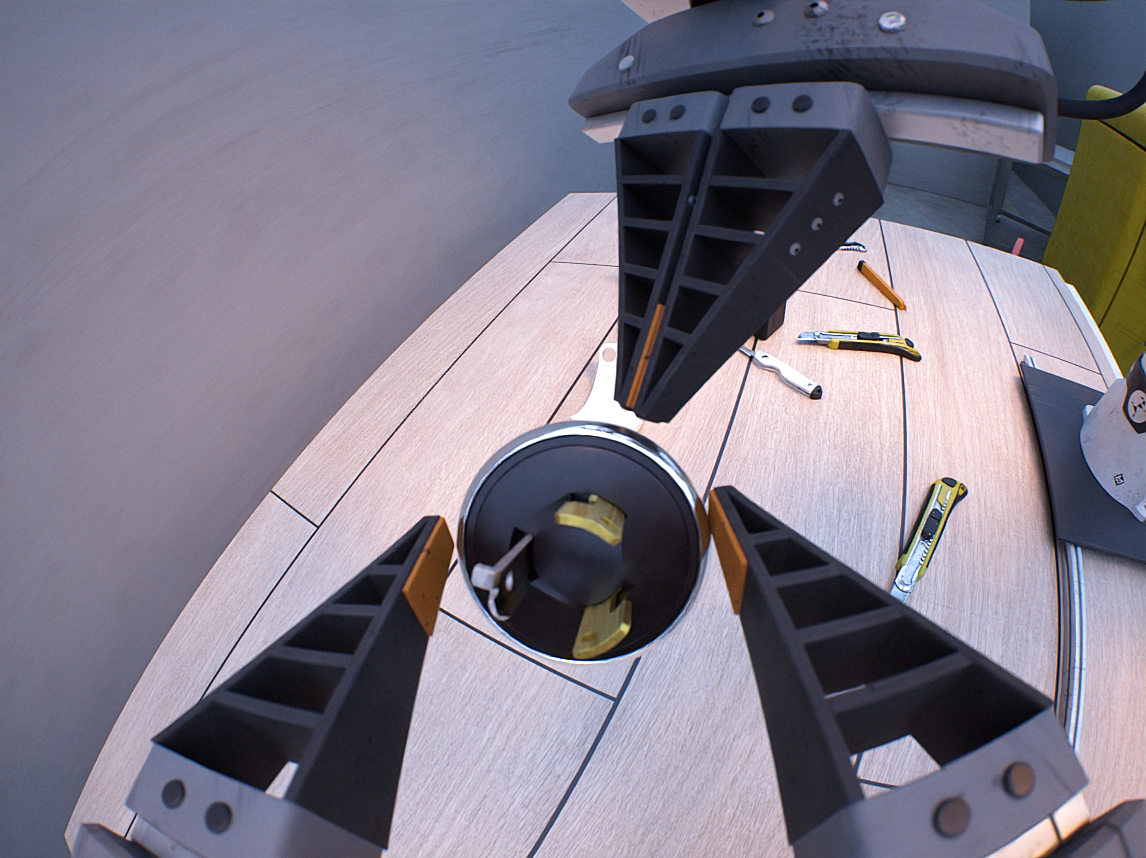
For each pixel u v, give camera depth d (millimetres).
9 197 212
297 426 748
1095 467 284
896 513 382
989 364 466
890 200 2521
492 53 863
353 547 504
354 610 67
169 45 319
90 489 414
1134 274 483
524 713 345
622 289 103
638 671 352
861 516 393
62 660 348
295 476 614
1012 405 413
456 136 875
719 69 78
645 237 105
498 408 614
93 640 408
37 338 309
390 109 707
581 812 277
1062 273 887
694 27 83
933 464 403
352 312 796
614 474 89
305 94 551
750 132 75
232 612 466
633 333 105
